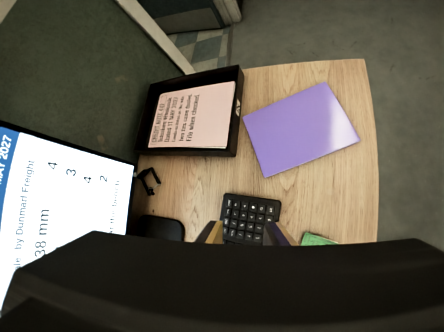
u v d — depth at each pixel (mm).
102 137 483
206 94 532
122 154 551
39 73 313
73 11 349
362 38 1037
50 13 302
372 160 332
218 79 533
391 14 963
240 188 441
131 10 495
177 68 770
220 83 520
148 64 615
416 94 838
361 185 333
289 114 418
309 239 341
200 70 1577
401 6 933
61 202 272
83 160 312
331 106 380
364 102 358
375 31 1002
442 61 776
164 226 491
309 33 1216
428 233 697
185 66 801
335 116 372
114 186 377
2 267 178
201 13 1470
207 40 1640
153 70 641
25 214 217
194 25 1660
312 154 379
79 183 304
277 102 437
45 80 328
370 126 345
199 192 484
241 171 449
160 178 549
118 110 524
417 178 776
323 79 409
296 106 414
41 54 308
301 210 374
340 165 358
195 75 527
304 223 365
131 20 517
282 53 1277
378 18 1003
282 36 1308
